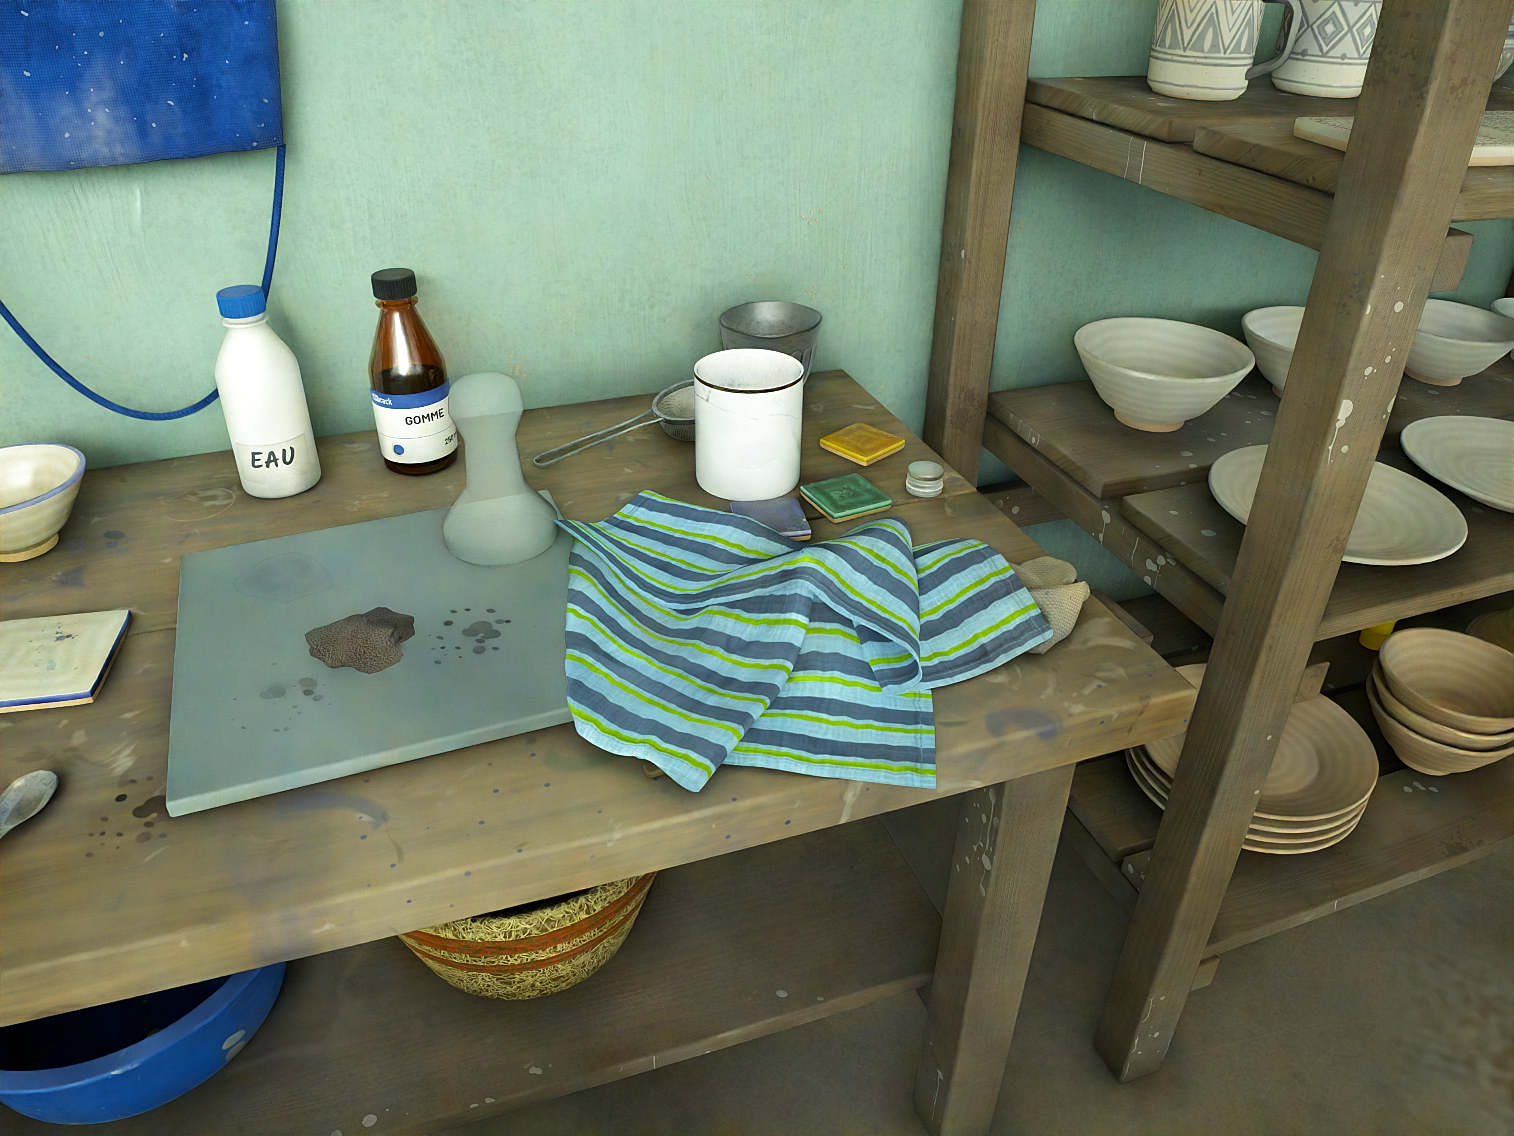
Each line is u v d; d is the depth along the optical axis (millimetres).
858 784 561
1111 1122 911
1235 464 884
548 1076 772
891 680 609
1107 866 986
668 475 839
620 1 808
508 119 824
